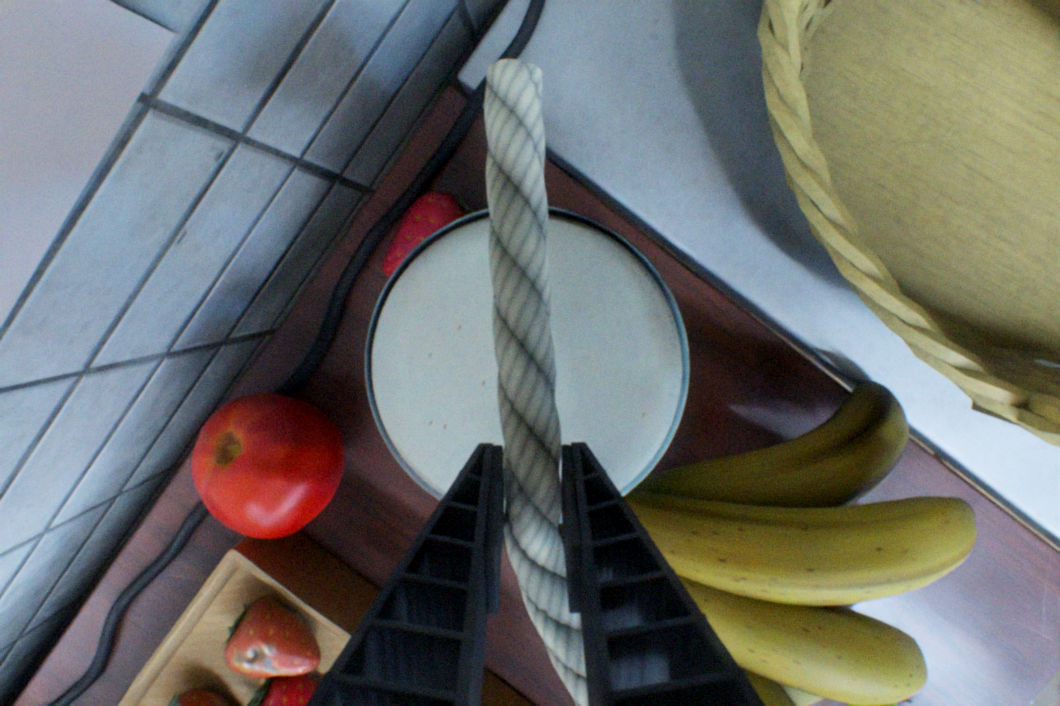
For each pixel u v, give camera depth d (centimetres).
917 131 29.6
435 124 31.1
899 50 29.3
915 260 30.2
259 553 29.9
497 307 12.6
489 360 16.5
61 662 34.8
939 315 30.4
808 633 21.8
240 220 26.5
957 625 32.3
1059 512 31.5
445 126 31.1
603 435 16.7
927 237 30.0
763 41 21.8
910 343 22.8
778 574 21.3
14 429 22.2
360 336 32.3
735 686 8.4
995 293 30.2
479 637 9.9
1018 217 29.8
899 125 29.6
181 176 21.1
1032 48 29.0
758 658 22.0
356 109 29.1
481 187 31.3
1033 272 30.0
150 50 16.2
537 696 33.8
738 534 21.9
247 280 31.1
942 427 31.4
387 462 32.9
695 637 9.3
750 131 30.4
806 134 21.6
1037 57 29.0
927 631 32.4
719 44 30.1
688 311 31.4
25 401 21.7
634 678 9.4
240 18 18.6
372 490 33.1
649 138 30.7
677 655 9.4
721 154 30.6
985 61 29.2
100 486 31.9
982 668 32.5
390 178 31.4
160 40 16.3
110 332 23.5
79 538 34.0
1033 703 120.9
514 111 12.7
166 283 24.7
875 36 29.3
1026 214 29.7
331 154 30.0
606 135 30.7
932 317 29.7
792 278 31.0
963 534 22.4
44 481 26.6
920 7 29.1
